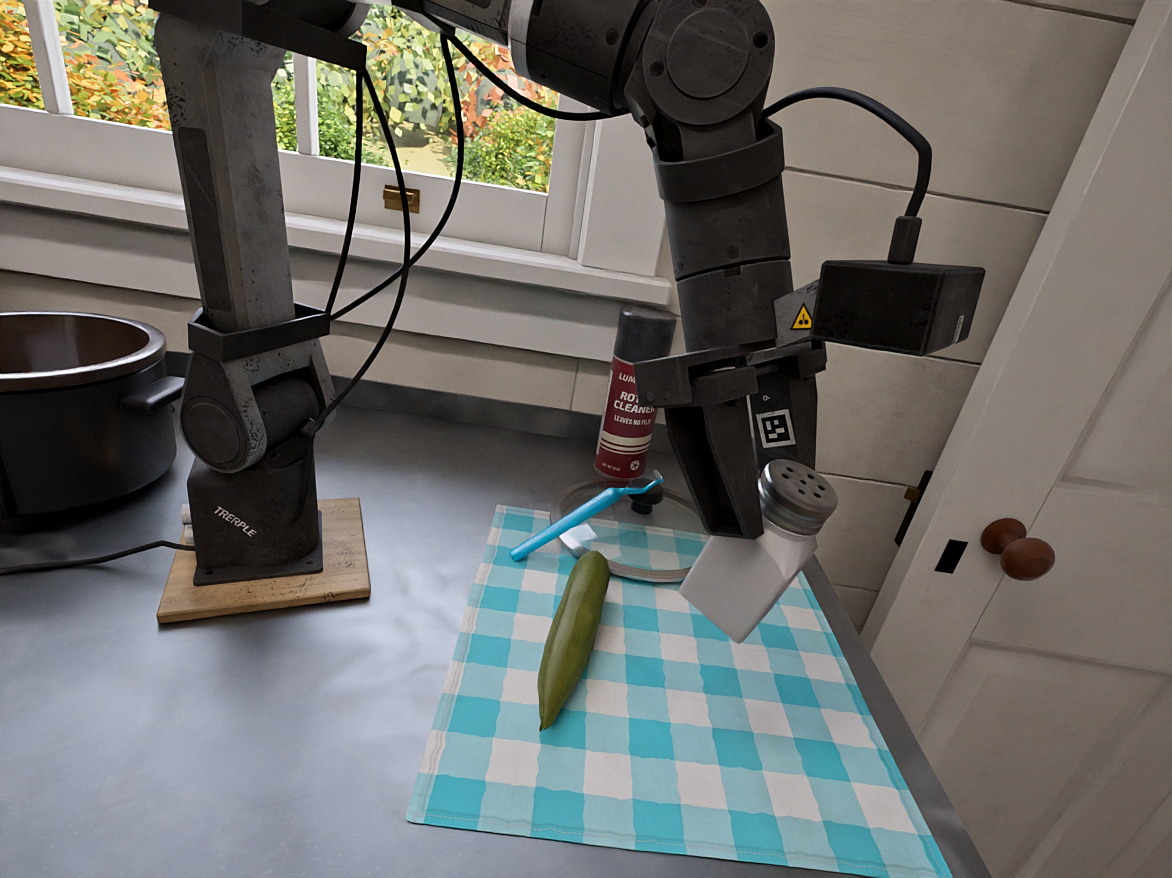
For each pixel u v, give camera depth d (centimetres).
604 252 70.2
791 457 33.1
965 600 72.3
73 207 67.0
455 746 37.3
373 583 49.7
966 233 70.1
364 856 31.0
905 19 61.6
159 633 41.8
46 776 32.2
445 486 65.5
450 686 41.4
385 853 31.3
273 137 38.9
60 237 71.2
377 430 75.2
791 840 35.1
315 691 39.5
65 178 72.0
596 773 37.1
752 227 27.6
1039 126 65.3
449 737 37.8
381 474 65.7
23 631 40.3
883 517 86.6
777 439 33.4
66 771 32.6
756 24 25.7
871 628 77.1
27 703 35.7
